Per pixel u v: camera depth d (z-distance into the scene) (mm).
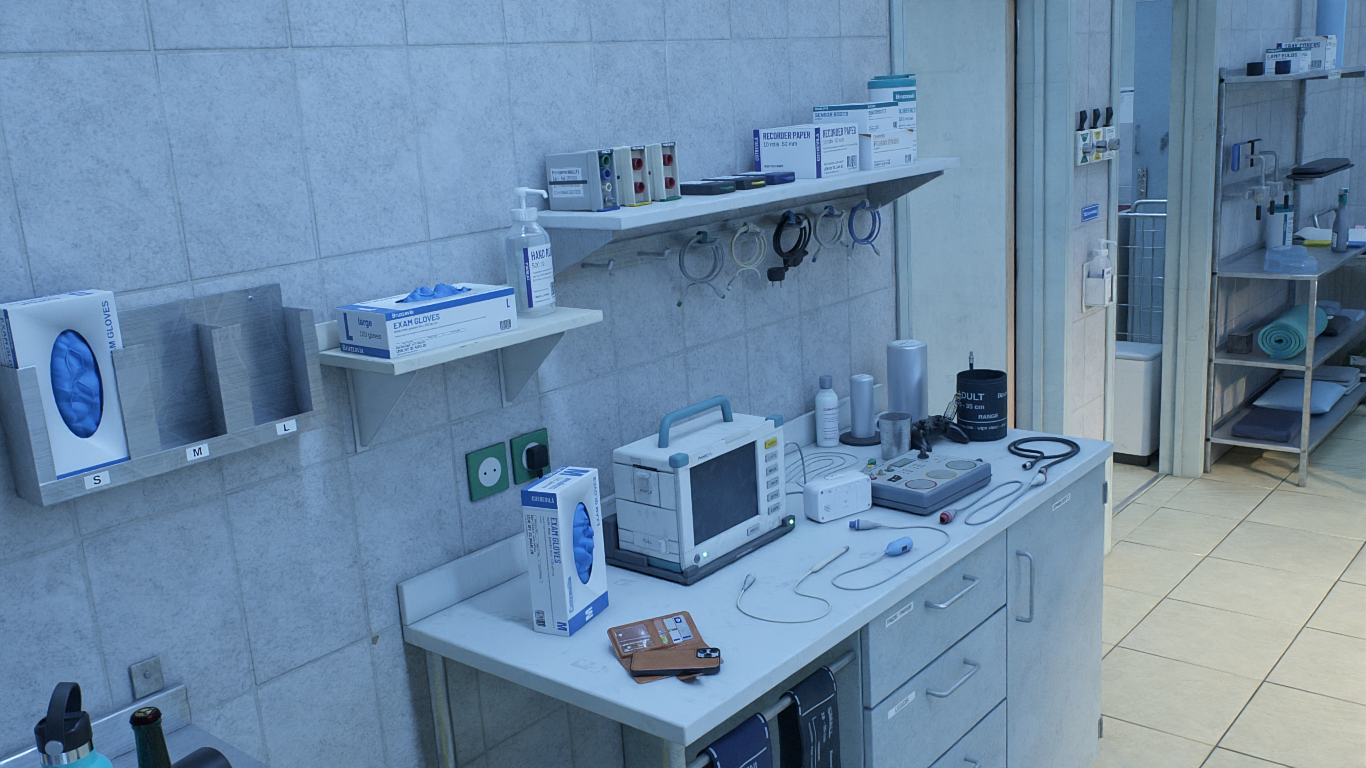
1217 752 3120
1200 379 5043
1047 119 3790
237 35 1676
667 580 2105
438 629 1968
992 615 2369
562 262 2082
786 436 2760
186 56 1624
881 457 2707
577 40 2164
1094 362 4160
